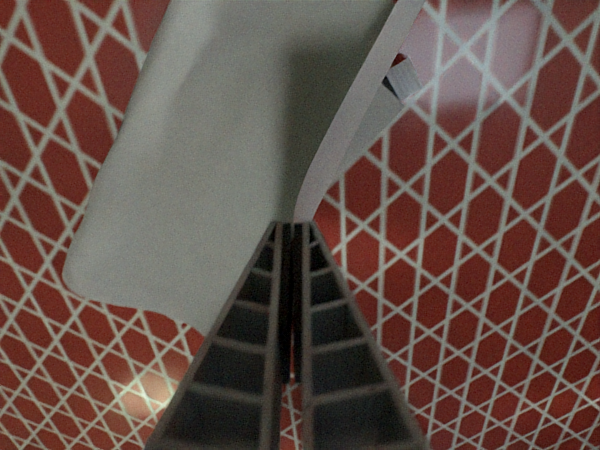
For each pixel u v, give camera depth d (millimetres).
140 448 273
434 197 169
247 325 86
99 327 212
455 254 184
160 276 174
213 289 176
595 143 156
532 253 184
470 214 173
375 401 70
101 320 209
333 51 136
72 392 241
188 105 134
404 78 139
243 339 90
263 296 94
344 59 136
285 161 151
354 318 80
